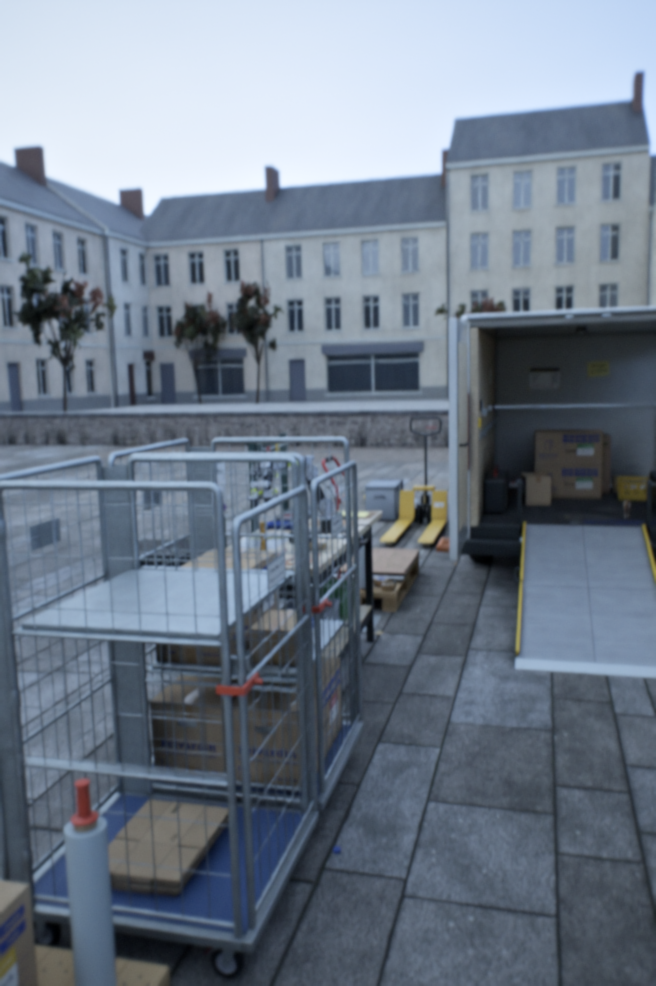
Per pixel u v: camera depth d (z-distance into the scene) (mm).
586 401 8463
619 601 5444
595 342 8360
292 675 3077
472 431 6519
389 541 8239
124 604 2577
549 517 6917
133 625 2356
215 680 3471
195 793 3220
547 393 8547
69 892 2116
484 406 7213
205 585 2783
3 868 2524
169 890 2548
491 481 7089
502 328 6681
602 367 8377
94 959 2123
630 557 5983
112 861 2650
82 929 2110
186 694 3329
